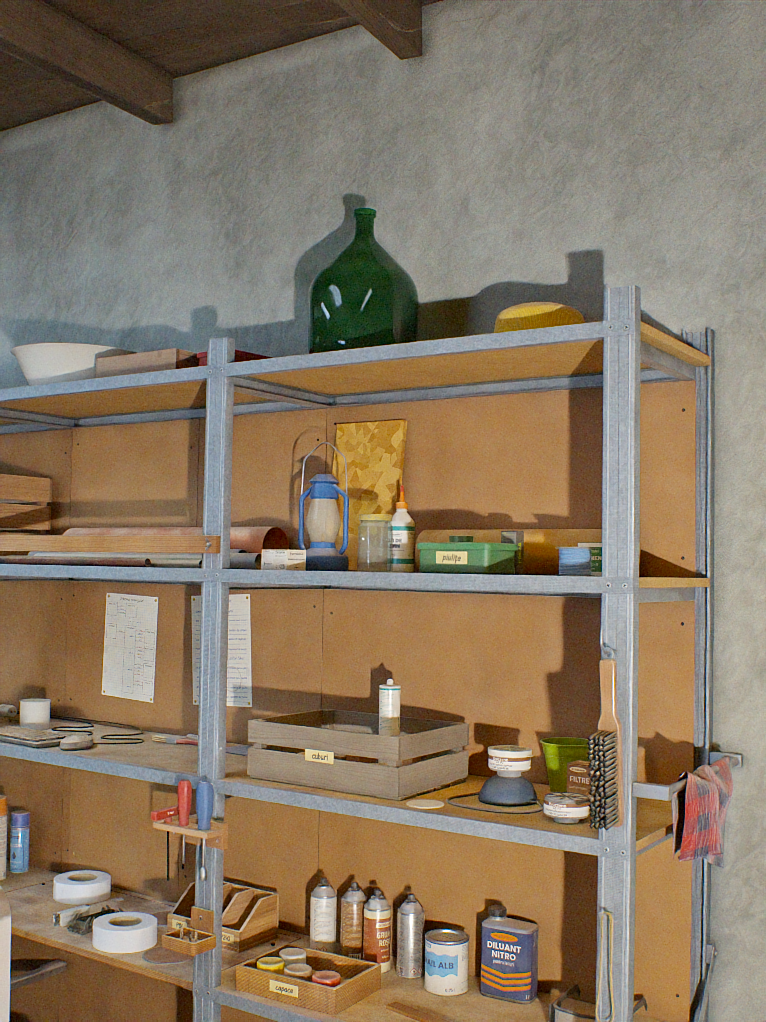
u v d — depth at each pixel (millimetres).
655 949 2380
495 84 2733
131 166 3428
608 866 2008
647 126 2511
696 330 2428
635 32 2536
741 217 2384
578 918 2480
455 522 2703
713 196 2420
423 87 2849
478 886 2621
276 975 2446
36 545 2881
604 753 1939
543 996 2494
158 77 3246
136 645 3273
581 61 2608
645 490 2444
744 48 2395
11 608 3592
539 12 2675
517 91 2699
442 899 2672
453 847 2663
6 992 2074
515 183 2690
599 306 2556
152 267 3355
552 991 2505
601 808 1962
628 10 2548
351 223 2954
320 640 2908
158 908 3089
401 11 2711
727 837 2338
